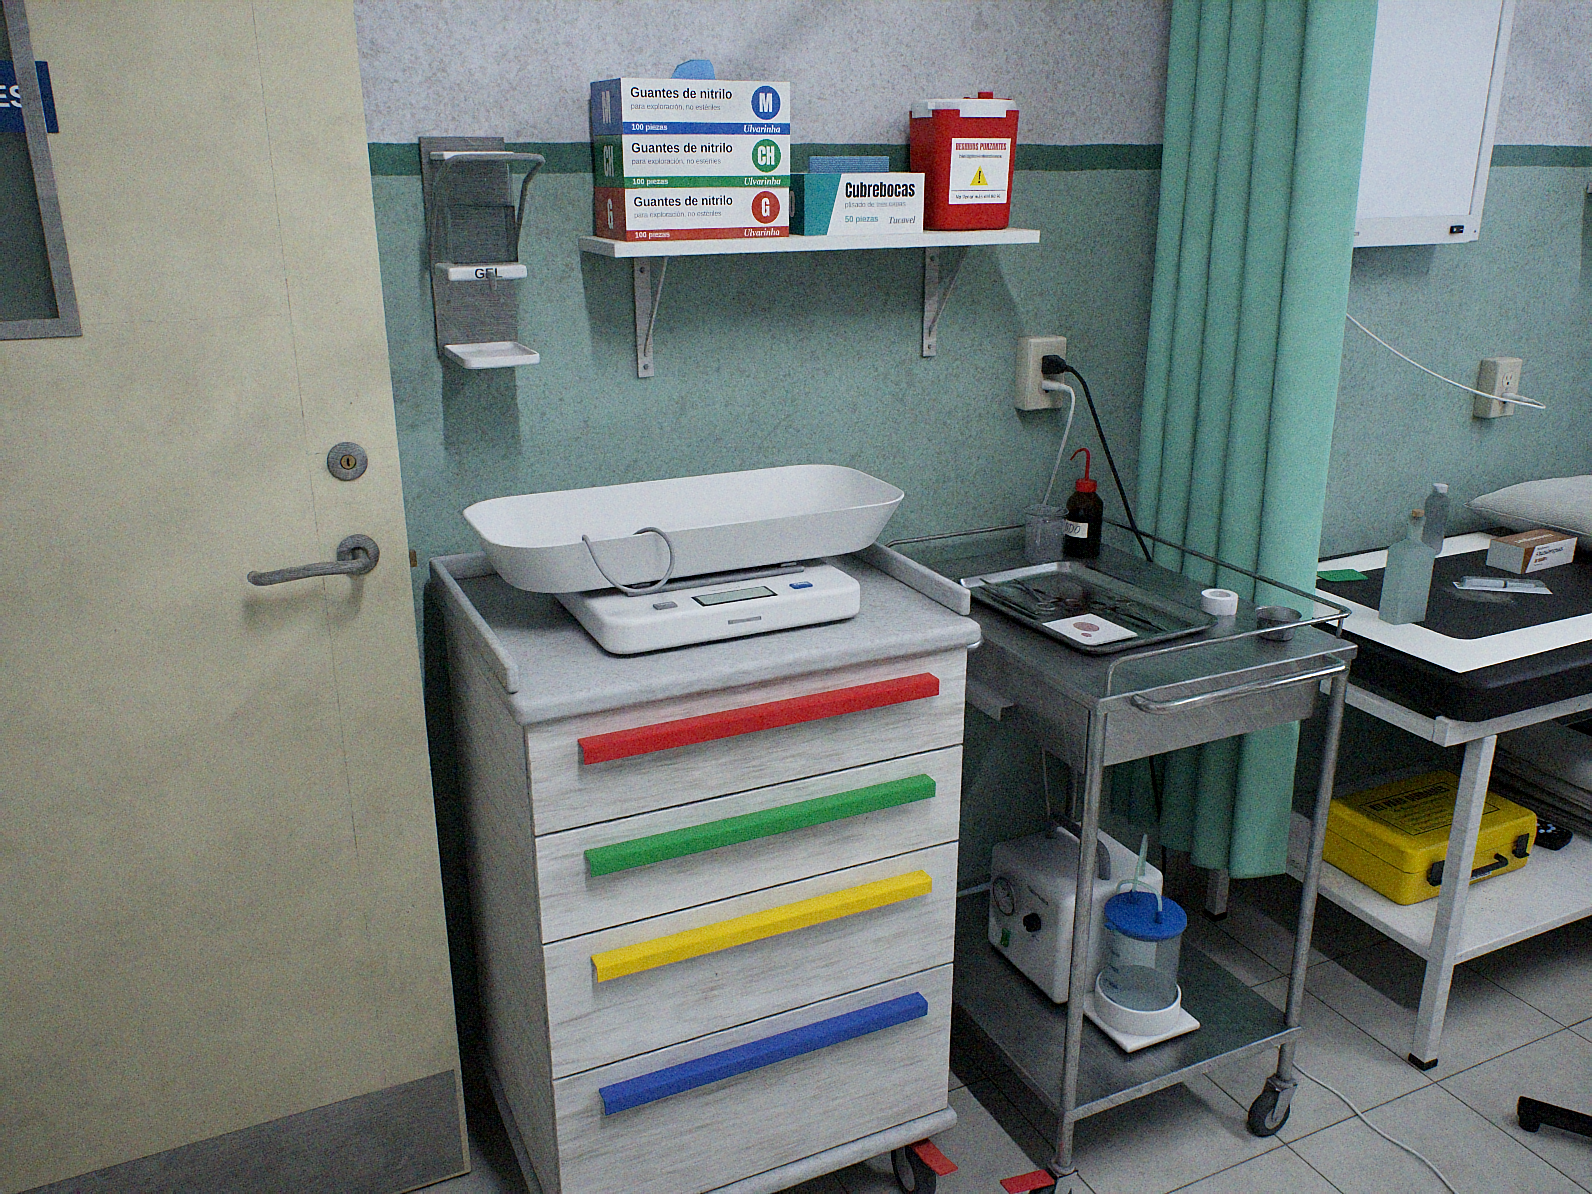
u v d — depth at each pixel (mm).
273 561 1606
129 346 1470
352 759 1722
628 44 1763
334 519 1623
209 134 1444
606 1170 1663
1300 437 1975
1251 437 2017
